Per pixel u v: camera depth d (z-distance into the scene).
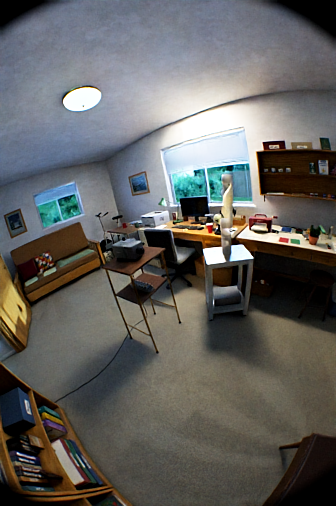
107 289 2.578
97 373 1.208
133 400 0.952
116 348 1.481
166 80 0.926
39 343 1.562
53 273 2.609
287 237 1.365
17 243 2.636
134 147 2.857
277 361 0.966
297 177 1.286
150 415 0.823
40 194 2.838
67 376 1.159
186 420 0.752
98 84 0.798
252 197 1.926
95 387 1.067
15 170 1.841
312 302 1.350
